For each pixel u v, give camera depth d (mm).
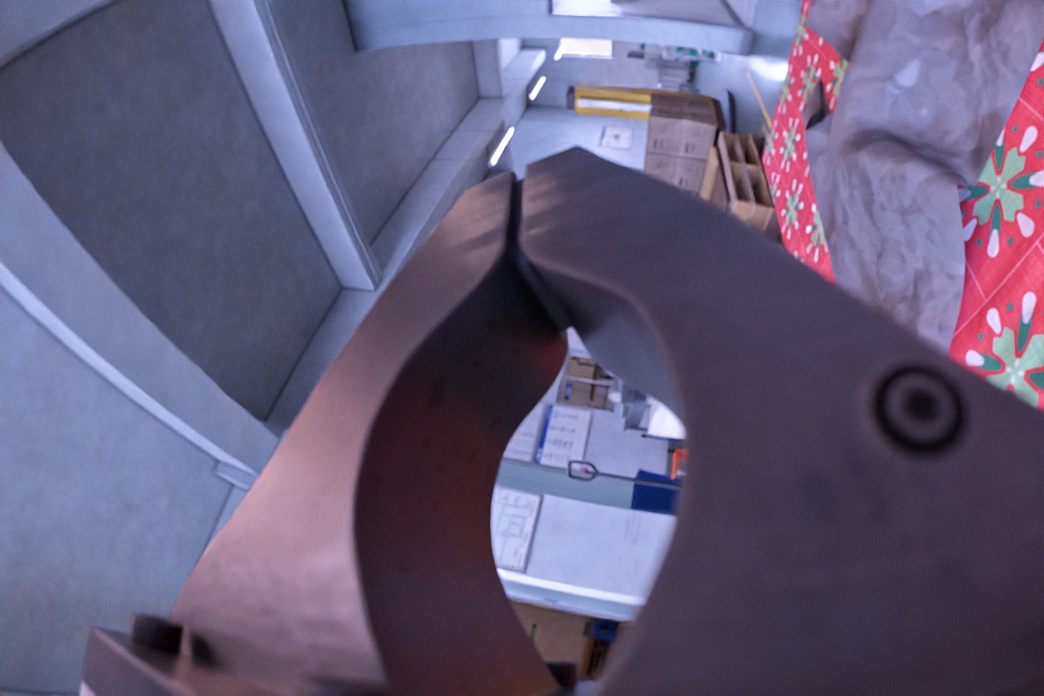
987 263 179
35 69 1367
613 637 6952
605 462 5654
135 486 2651
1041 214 134
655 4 4262
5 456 1599
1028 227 144
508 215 53
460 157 6947
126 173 2251
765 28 2961
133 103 2130
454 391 50
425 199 6275
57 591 1864
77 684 1839
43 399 1879
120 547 2469
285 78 3007
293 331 4501
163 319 2837
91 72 1738
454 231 57
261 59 2827
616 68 10571
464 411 52
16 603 1529
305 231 4404
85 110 1797
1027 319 146
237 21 2537
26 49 1247
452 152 7079
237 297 3616
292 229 4193
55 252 1524
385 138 5526
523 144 10615
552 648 8610
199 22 2393
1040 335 137
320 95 4071
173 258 2837
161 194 2594
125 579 2481
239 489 3762
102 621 2200
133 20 1870
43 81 1447
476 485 54
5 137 1336
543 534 3101
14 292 1520
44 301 1505
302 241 4389
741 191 2912
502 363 54
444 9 3877
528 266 51
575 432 5931
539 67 11045
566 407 6161
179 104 2510
